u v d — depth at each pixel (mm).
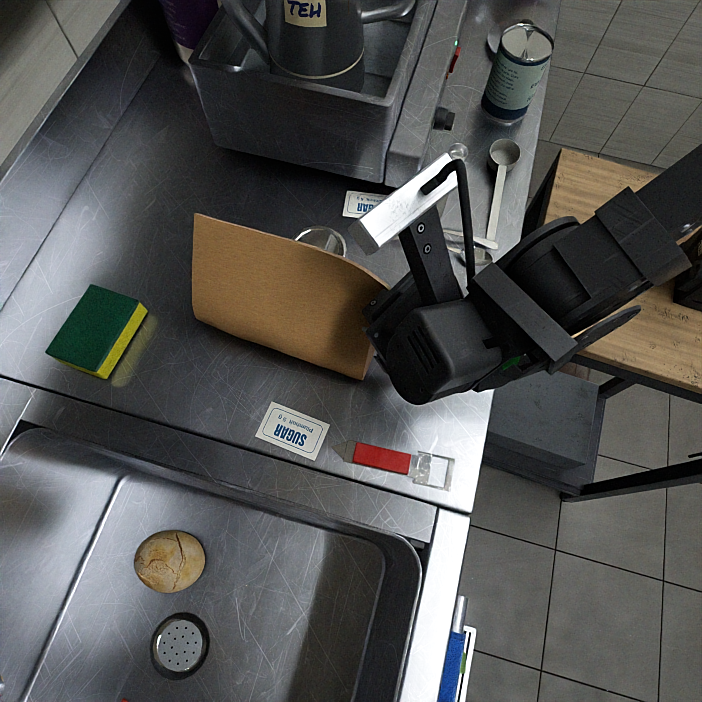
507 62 652
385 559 751
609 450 1409
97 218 654
